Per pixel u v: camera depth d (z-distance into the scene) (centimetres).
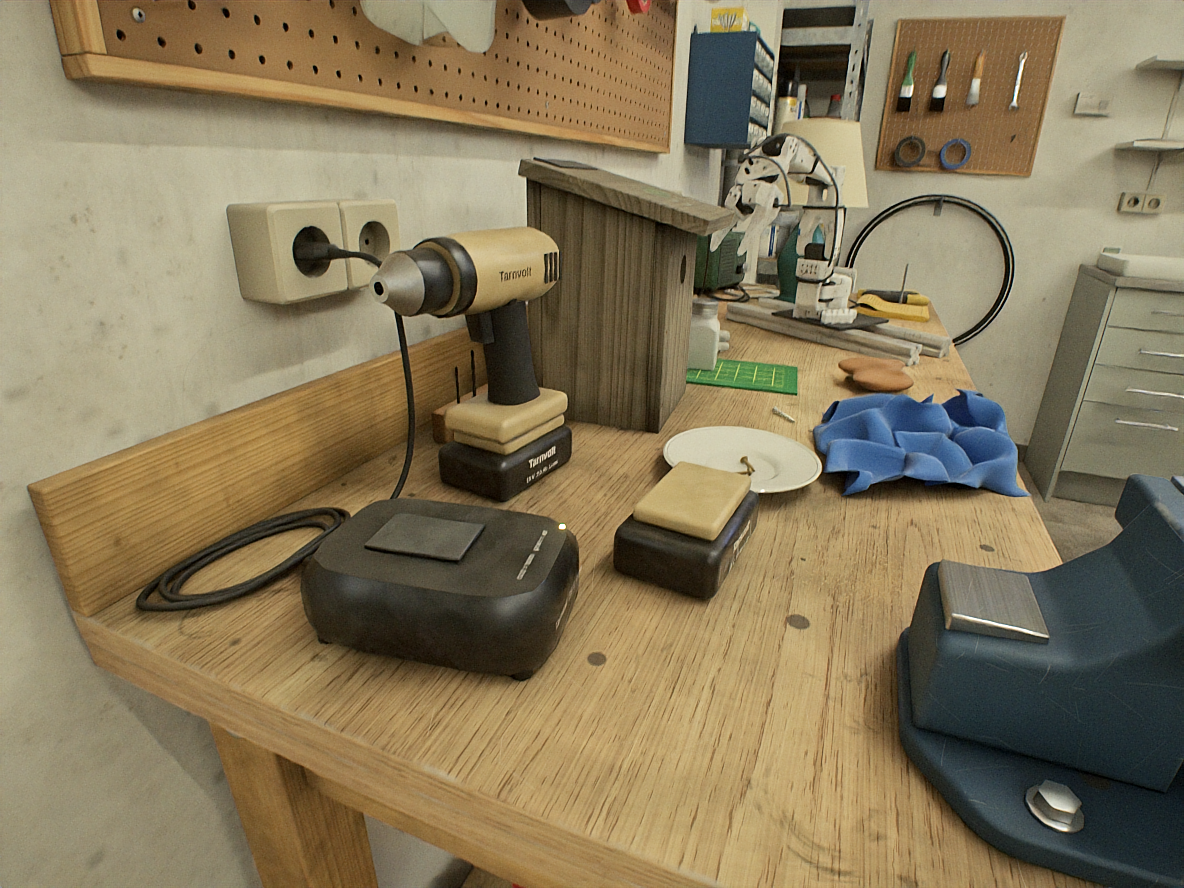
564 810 27.3
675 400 75.5
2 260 33.1
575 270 64.7
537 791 28.1
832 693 34.0
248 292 47.1
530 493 54.9
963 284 271.5
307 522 48.5
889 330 107.5
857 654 36.9
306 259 46.7
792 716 32.5
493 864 41.7
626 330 65.3
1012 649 27.3
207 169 43.3
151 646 35.9
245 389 49.4
